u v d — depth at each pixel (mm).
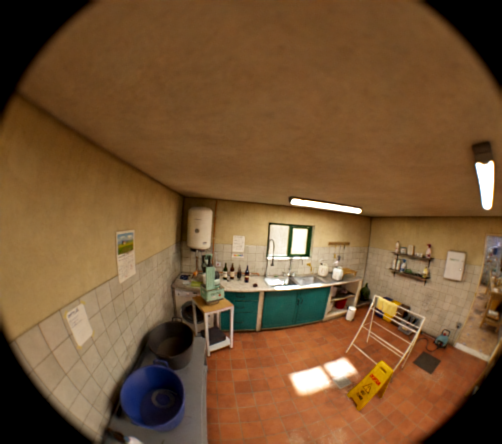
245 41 176
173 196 2073
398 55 112
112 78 188
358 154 605
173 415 407
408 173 636
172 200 2048
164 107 374
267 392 1115
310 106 370
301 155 733
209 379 1233
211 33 150
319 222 3215
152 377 615
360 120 374
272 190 1695
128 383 432
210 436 461
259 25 137
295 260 3107
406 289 2238
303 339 2155
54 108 148
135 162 855
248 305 2309
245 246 2896
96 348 399
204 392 935
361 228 3492
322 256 3242
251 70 259
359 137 470
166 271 1882
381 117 324
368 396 686
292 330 2432
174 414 418
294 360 1669
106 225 709
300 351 1858
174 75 251
